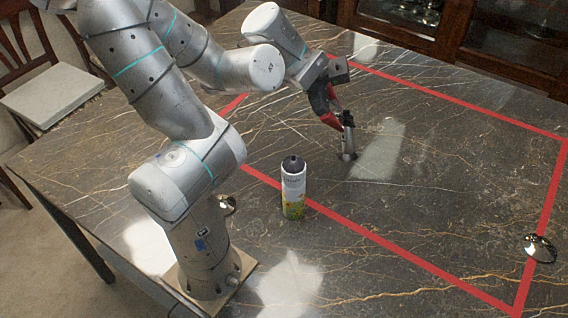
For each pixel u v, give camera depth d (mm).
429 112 1390
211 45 854
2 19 2045
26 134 2278
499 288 967
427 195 1155
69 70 2167
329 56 1619
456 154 1259
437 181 1188
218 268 893
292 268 1011
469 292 961
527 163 1230
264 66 829
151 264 1022
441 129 1334
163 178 655
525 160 1239
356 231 1079
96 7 610
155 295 1623
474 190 1164
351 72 1547
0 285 1902
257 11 872
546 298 947
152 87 655
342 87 1486
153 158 687
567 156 1247
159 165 668
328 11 2003
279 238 1068
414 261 1018
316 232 1079
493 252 1031
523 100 1427
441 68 1558
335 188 1176
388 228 1084
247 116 1388
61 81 2103
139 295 1867
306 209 1129
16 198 2248
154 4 751
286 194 1030
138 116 1396
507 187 1170
